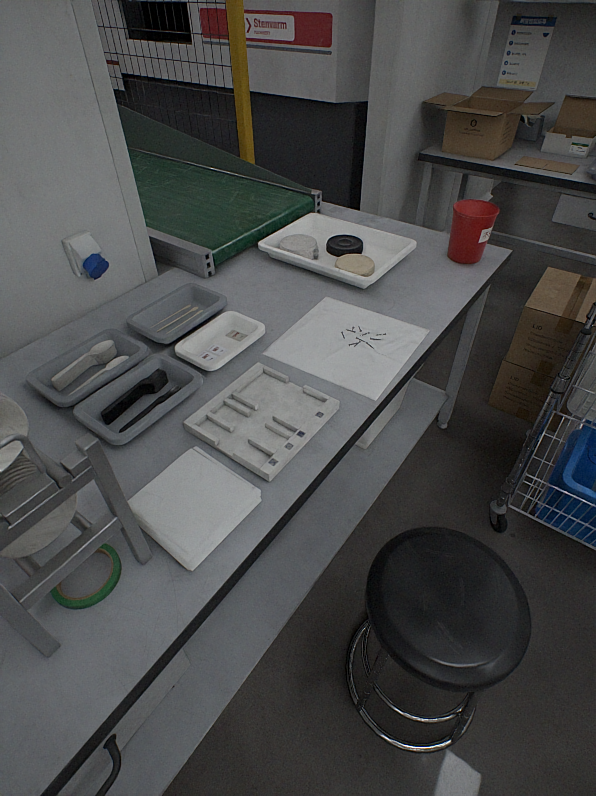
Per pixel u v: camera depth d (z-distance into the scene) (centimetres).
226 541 73.7
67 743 54.9
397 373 103.1
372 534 161.6
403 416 177.0
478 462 184.0
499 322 254.4
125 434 84.8
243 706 124.8
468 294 126.8
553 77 235.8
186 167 187.8
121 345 108.0
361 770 114.5
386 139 217.8
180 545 69.6
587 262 274.9
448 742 116.7
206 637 120.0
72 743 54.9
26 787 52.0
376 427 161.5
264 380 100.7
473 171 226.3
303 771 114.6
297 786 112.5
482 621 90.1
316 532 141.6
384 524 164.4
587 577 149.3
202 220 148.8
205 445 88.5
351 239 146.8
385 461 161.2
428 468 182.2
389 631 89.6
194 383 94.8
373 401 96.6
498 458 185.3
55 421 93.8
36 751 54.4
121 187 119.3
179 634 63.7
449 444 191.0
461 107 215.7
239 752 117.5
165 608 66.2
